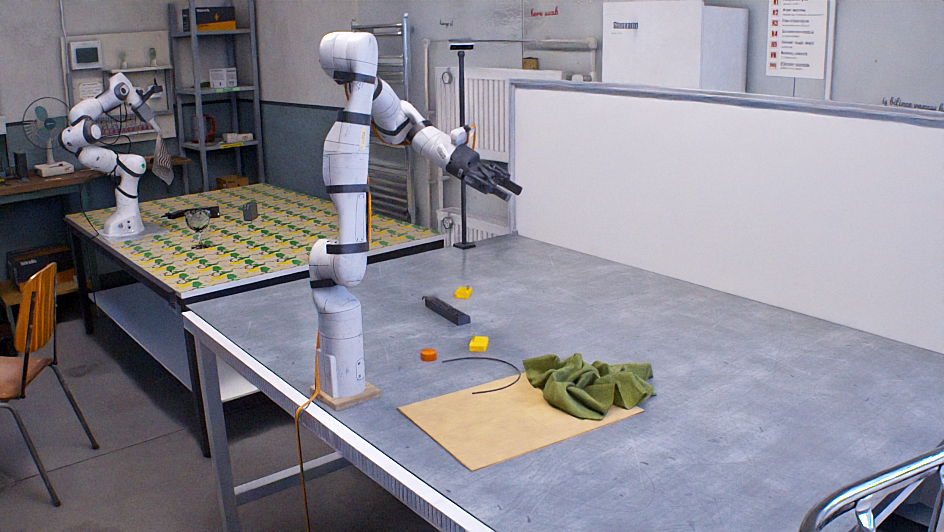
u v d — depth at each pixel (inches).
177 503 109.89
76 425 132.35
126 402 141.68
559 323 83.13
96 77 194.28
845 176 77.22
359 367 65.42
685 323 82.30
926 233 71.42
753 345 75.94
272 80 204.81
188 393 145.80
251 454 124.07
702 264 93.87
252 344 78.46
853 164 76.27
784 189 83.20
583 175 106.74
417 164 162.18
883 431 58.03
